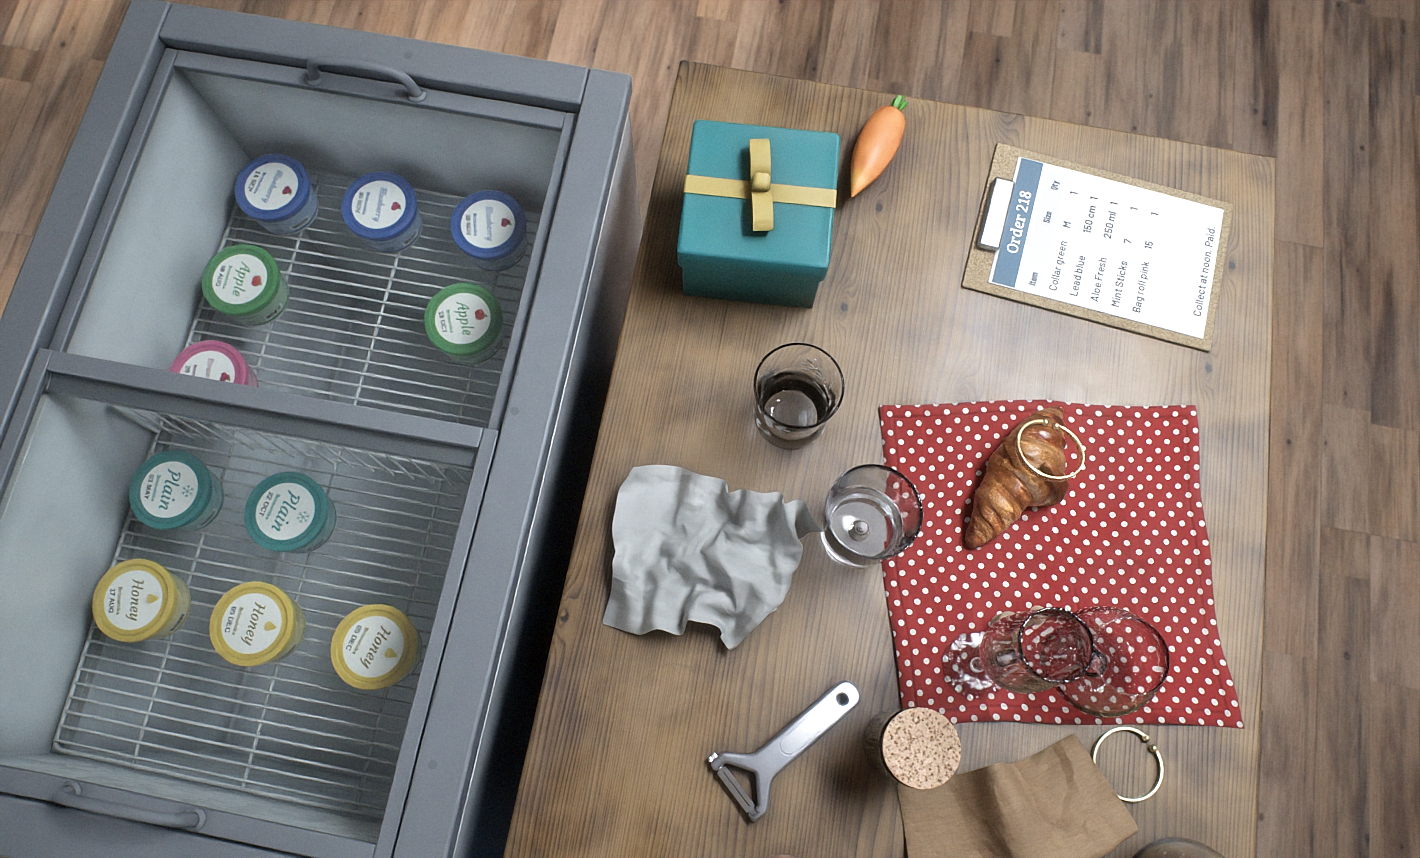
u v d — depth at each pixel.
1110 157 1.056
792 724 0.878
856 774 0.883
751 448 0.964
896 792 0.879
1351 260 2.025
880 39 2.154
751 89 1.074
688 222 0.919
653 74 2.124
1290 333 1.978
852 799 0.877
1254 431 0.975
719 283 0.972
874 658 0.910
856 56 2.142
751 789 0.878
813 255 0.911
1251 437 0.973
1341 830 1.723
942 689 0.902
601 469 0.956
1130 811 0.877
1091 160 1.055
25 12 2.149
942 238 1.028
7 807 0.903
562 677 0.902
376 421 1.012
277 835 0.904
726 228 0.918
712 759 0.874
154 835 0.898
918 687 0.901
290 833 0.904
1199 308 1.004
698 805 0.874
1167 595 0.926
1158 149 1.060
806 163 0.937
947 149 1.056
